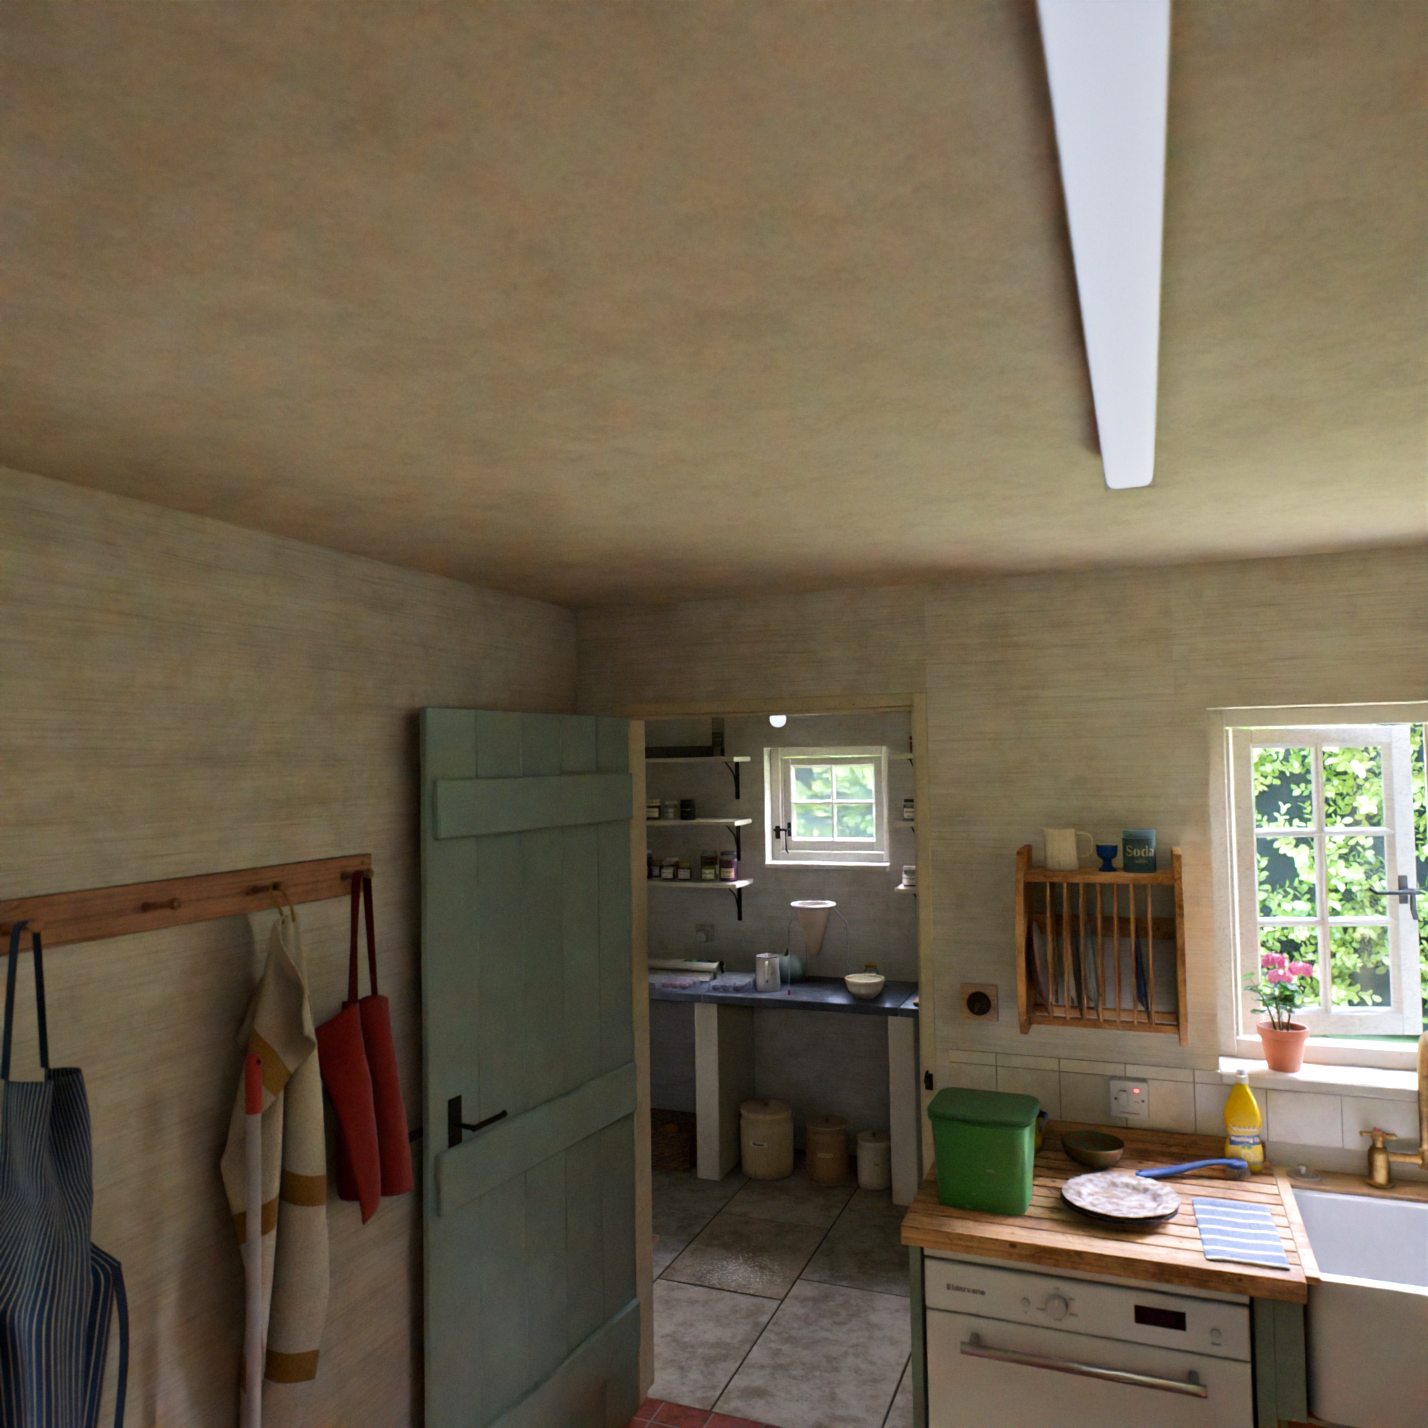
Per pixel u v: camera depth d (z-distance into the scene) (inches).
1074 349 48.16
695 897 212.20
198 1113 75.23
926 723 112.16
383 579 95.42
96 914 67.62
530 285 40.76
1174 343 47.66
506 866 103.88
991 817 109.44
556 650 123.30
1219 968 105.44
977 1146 88.92
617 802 119.94
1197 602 103.00
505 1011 103.02
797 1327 139.42
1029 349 48.07
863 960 199.52
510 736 105.09
